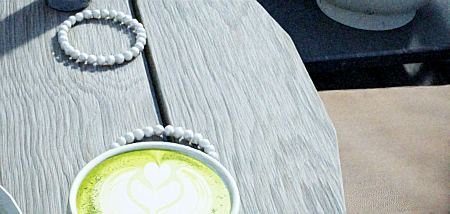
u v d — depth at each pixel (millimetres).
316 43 1705
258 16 705
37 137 582
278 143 588
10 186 545
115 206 440
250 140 589
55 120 596
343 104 979
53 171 558
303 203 546
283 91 632
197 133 582
